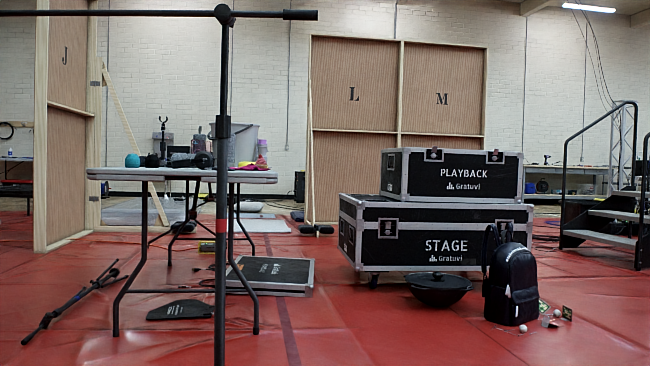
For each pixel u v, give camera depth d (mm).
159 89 9647
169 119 9706
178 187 9797
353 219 2930
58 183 4165
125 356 1823
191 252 3970
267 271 3037
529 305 2371
